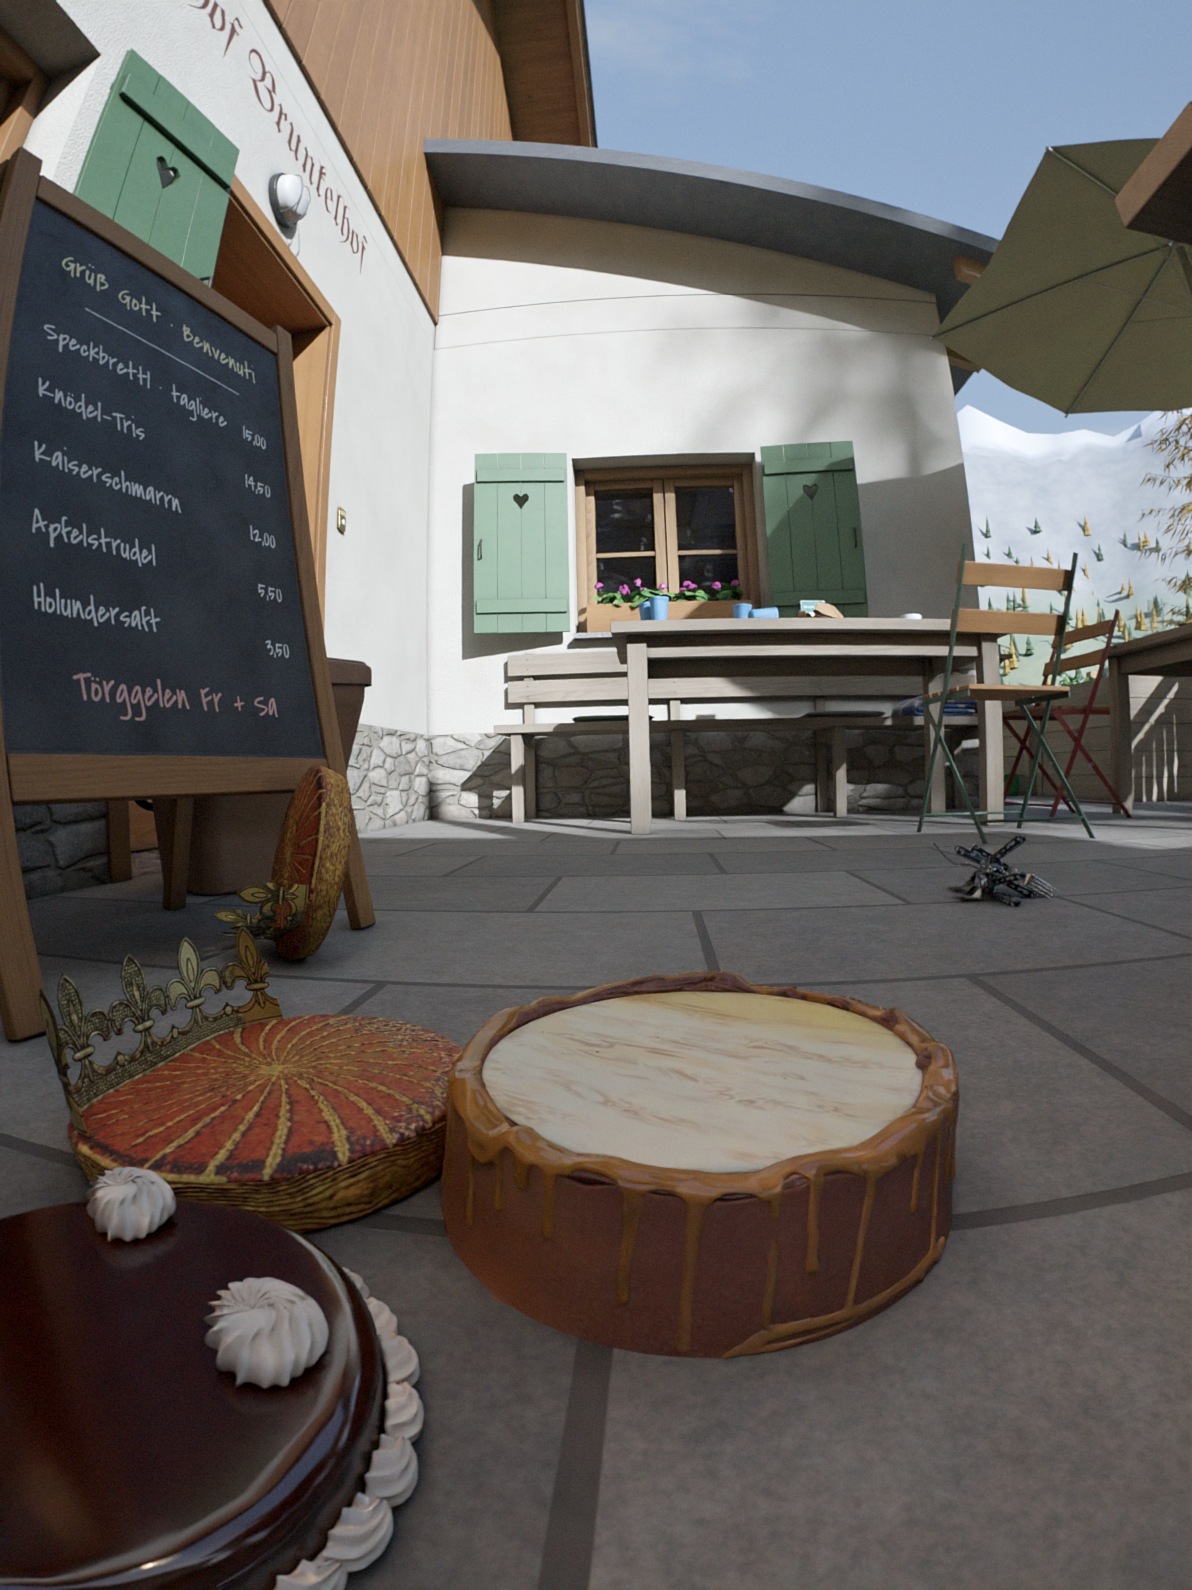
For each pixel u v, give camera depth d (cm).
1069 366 284.8
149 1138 28.9
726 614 354.8
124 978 38.5
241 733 82.3
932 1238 24.5
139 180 111.2
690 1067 32.6
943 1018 54.3
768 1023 38.0
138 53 106.0
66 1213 22.3
